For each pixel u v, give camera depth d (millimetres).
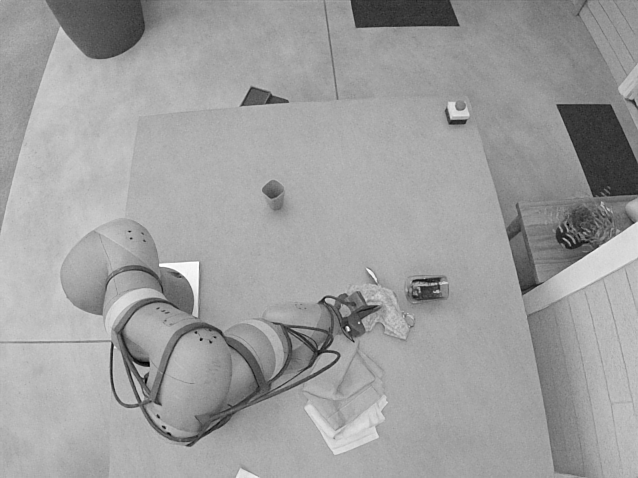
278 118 1576
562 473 1440
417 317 1280
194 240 1387
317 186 1460
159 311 731
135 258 868
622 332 1149
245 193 1453
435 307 1291
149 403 652
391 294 1273
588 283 1300
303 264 1351
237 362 787
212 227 1405
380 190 1452
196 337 656
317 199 1441
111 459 1119
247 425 1163
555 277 1504
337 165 1492
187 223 1412
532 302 1687
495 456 1115
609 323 1213
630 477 1067
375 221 1407
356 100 1606
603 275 1219
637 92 2469
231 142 1536
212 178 1478
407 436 1146
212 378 641
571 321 1429
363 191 1451
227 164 1500
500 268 1337
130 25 2591
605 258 1206
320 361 1210
